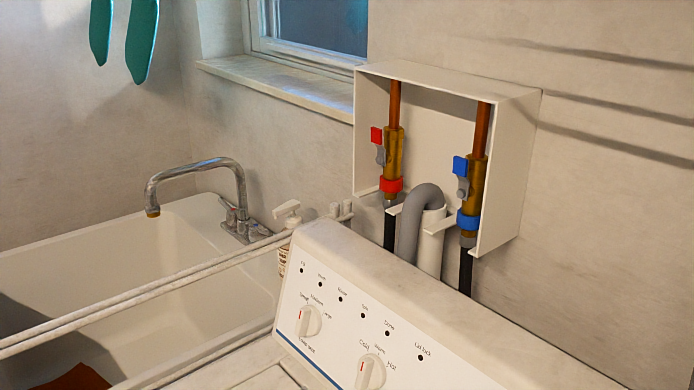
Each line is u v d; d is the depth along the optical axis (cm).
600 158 58.7
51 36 118.5
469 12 66.5
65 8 118.4
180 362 84.9
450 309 60.7
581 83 58.0
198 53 129.4
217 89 126.9
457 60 70.0
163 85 139.0
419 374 60.4
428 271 76.7
